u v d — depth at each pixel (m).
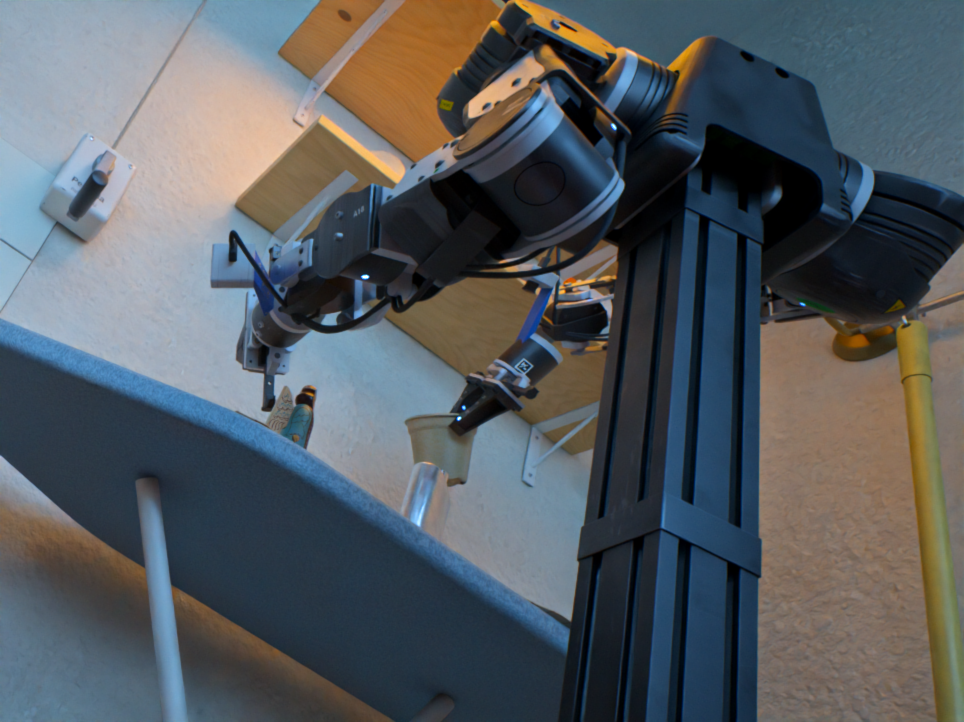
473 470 1.299
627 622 0.438
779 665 0.987
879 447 1.029
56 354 0.691
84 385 0.692
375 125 1.462
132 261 1.147
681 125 0.565
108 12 1.287
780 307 0.832
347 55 1.337
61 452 0.812
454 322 1.274
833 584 0.986
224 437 0.672
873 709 0.883
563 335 0.980
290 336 0.752
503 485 1.317
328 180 1.157
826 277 0.625
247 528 0.783
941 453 0.965
